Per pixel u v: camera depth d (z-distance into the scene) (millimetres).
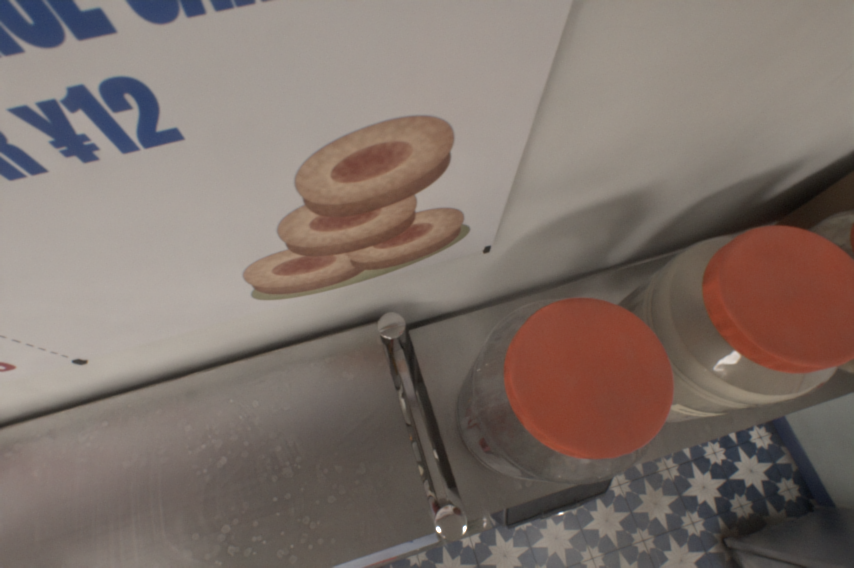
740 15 302
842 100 455
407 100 274
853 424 2056
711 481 2402
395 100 272
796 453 2403
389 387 587
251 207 325
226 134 258
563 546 2302
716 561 2279
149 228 313
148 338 473
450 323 712
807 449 2334
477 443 532
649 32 292
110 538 530
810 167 603
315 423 572
